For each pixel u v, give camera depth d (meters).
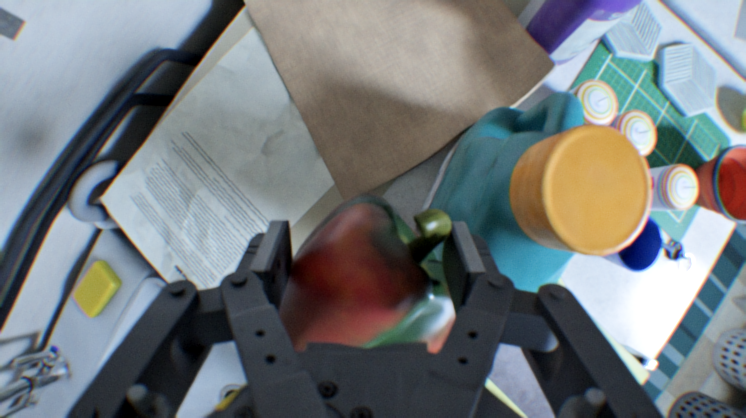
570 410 0.083
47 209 0.449
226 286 0.115
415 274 0.140
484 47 0.424
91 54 0.371
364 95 0.436
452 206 0.242
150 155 0.453
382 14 0.435
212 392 0.873
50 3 0.286
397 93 0.434
